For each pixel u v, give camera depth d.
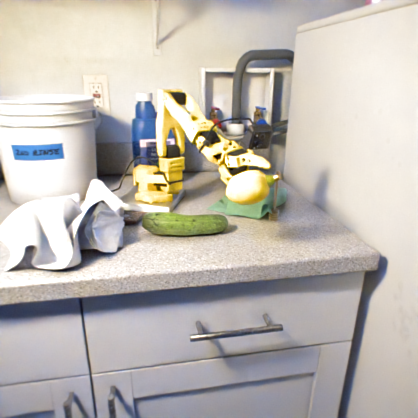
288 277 0.620
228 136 1.058
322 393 0.776
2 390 0.624
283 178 1.136
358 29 0.713
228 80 1.081
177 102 0.732
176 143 0.809
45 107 0.759
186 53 1.038
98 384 0.657
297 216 0.799
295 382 0.761
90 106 0.855
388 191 0.652
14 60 0.966
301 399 0.783
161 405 0.714
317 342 0.721
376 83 0.669
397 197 0.630
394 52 0.618
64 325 0.601
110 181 1.042
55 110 0.771
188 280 0.585
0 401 0.631
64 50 0.979
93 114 0.872
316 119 0.903
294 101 1.025
